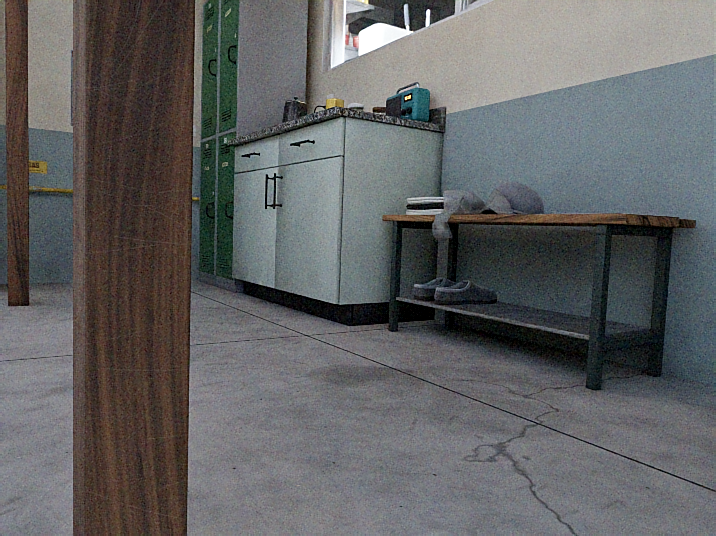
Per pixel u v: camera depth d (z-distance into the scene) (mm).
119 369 432
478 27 2233
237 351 1710
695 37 1548
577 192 1863
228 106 3205
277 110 3215
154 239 439
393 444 1014
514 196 1789
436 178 2408
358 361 1639
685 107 1572
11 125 2349
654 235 1514
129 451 442
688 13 1563
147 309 440
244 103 3103
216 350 1712
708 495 857
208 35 3485
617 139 1743
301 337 1963
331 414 1164
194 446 971
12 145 2356
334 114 2102
